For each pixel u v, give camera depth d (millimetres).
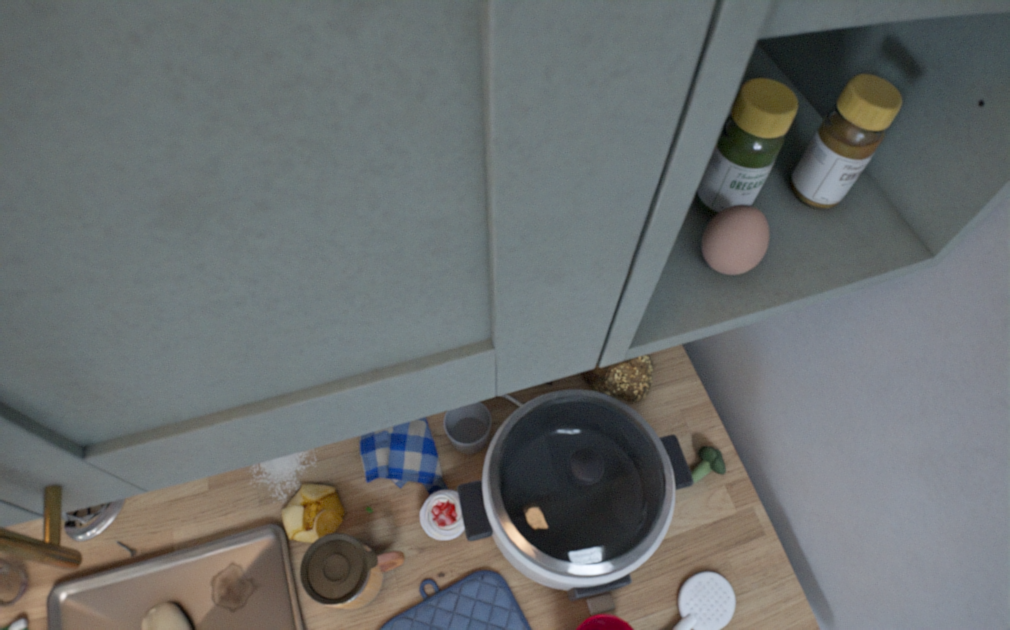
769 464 821
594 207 230
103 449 281
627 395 881
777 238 423
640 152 210
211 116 153
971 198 372
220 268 205
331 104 163
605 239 253
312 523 768
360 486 820
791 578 755
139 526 781
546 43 158
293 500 794
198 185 171
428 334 293
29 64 123
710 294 396
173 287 205
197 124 154
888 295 531
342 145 176
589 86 176
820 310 635
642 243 267
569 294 285
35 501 302
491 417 876
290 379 289
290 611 729
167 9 125
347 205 199
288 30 140
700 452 825
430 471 819
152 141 153
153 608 702
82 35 123
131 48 130
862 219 434
